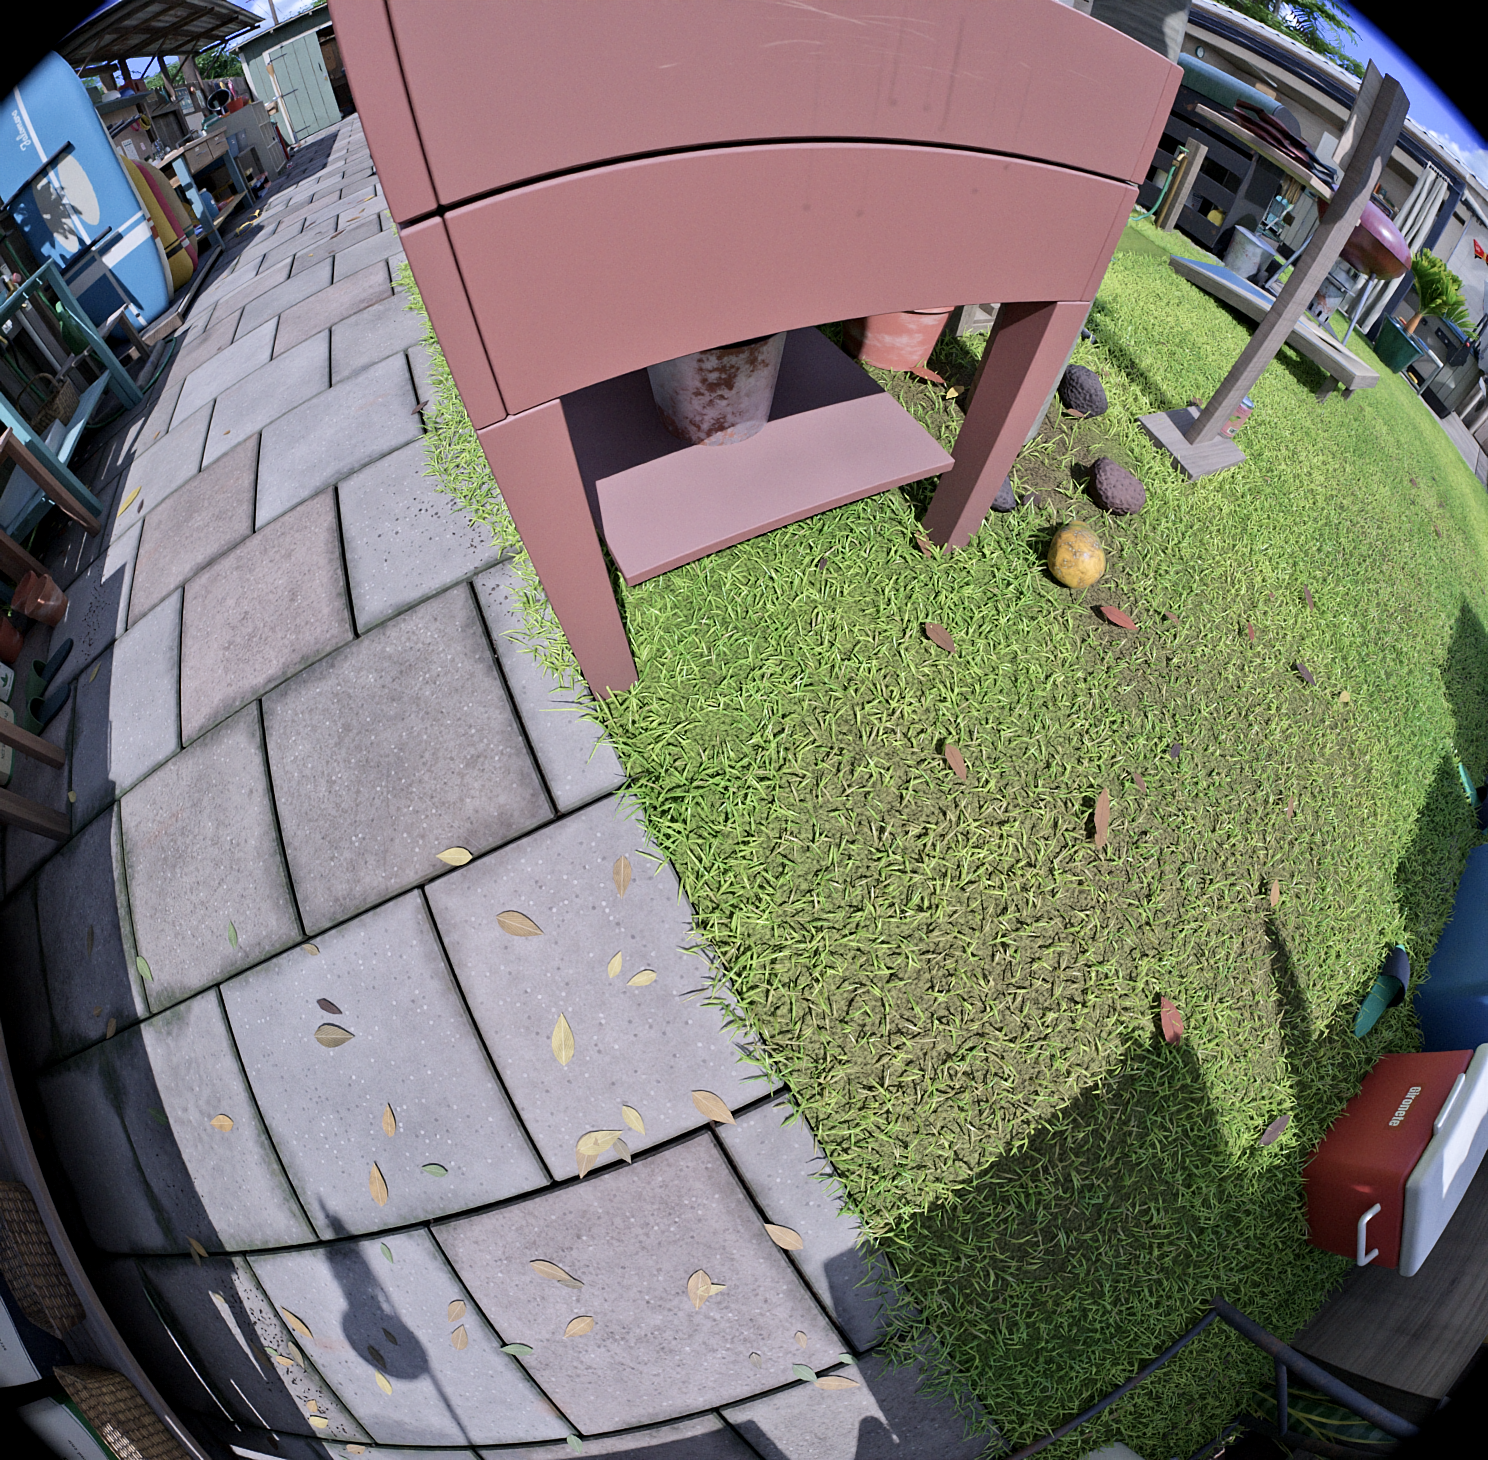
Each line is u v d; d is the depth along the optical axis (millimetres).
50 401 812
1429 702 752
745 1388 446
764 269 300
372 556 829
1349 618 809
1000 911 657
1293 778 696
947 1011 619
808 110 196
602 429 669
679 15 124
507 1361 448
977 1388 416
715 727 732
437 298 229
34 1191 238
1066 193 280
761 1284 506
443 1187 537
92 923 610
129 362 1284
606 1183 550
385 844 678
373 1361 419
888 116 206
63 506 773
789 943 642
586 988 627
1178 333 1148
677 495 628
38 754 631
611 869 673
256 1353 376
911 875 664
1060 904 657
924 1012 619
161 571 850
